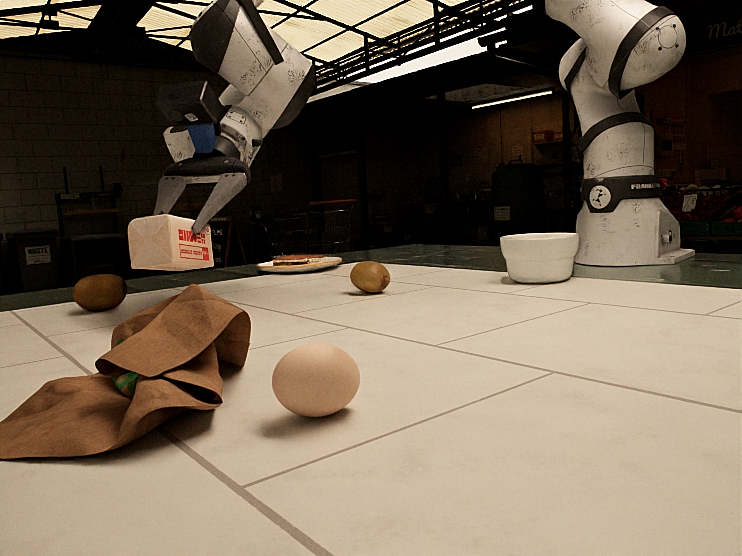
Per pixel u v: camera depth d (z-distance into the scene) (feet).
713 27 14.622
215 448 1.048
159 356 1.211
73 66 24.667
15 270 23.021
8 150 23.373
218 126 2.684
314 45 24.982
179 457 1.017
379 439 1.046
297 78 2.710
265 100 2.755
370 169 35.069
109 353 1.200
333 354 1.142
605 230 3.140
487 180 33.527
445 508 0.800
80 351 1.869
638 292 2.309
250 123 2.781
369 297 2.582
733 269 2.760
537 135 29.856
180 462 0.997
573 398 1.189
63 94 24.503
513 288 2.589
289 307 2.452
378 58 24.813
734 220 9.565
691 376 1.273
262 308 2.467
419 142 37.266
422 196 37.643
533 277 2.647
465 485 0.860
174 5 22.639
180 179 2.618
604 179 3.108
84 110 25.061
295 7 21.117
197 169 2.613
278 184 31.222
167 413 1.170
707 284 2.403
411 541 0.727
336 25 22.763
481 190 31.640
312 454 1.000
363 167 28.944
